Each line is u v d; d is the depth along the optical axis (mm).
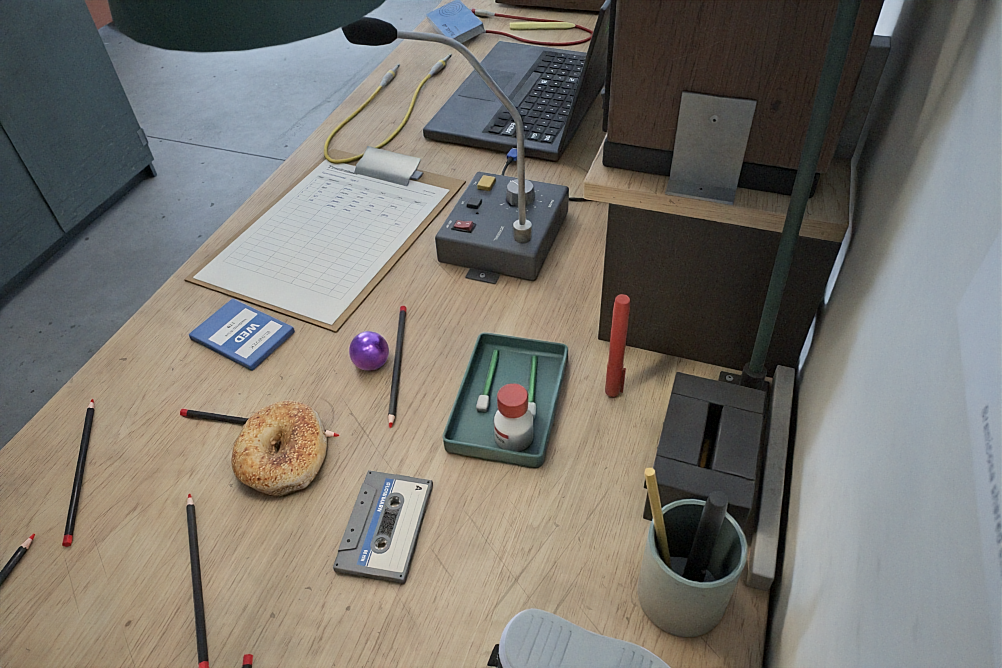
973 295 294
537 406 749
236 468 681
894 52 635
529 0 1434
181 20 294
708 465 678
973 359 279
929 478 316
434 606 611
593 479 690
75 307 2023
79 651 596
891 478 369
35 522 682
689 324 754
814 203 639
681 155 647
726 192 650
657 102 624
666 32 581
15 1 1863
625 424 733
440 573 631
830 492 498
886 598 336
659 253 703
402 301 873
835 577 435
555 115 1123
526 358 795
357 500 670
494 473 699
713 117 611
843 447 490
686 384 686
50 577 643
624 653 529
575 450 714
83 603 625
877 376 443
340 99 2788
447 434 714
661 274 721
